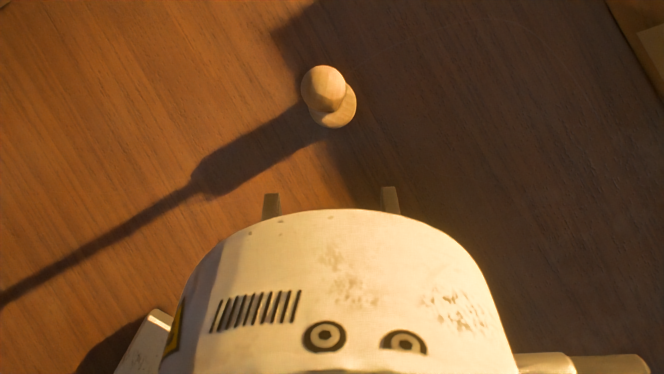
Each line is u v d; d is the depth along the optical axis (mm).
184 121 252
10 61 253
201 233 258
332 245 109
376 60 244
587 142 243
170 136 253
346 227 114
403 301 98
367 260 106
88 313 266
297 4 243
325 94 138
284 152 251
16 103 255
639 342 253
